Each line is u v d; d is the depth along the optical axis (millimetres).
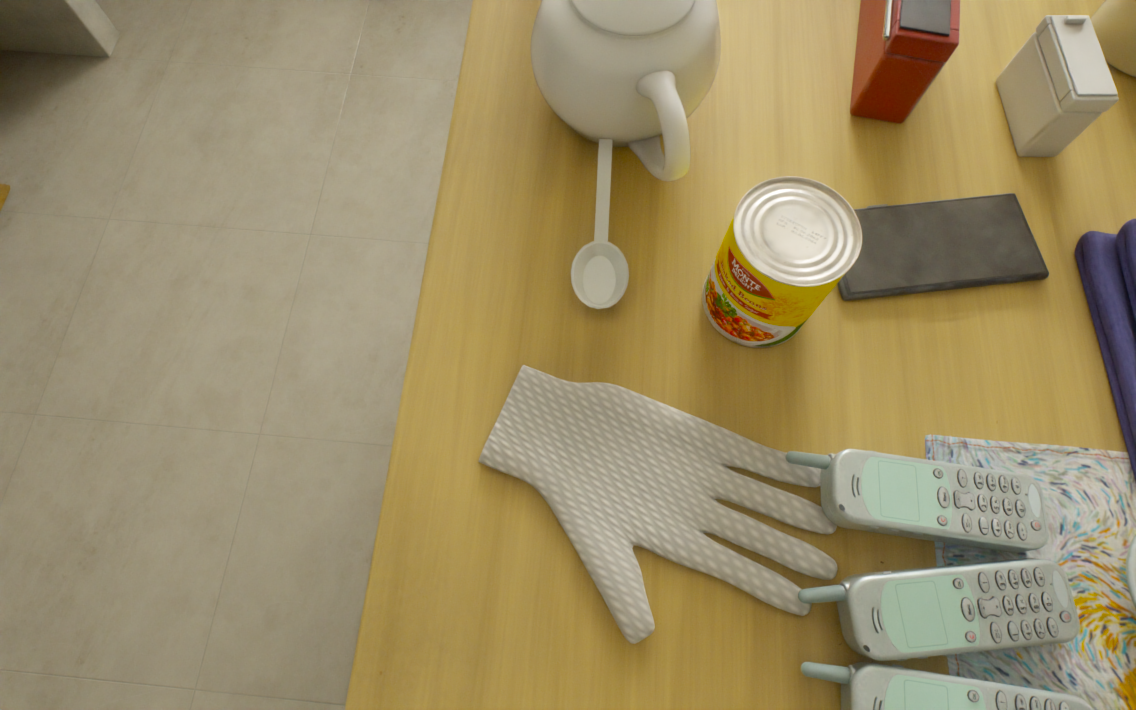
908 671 411
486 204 558
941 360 507
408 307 1335
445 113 1505
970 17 628
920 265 526
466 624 443
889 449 483
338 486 1210
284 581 1153
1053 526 463
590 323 519
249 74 1547
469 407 496
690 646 438
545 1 501
